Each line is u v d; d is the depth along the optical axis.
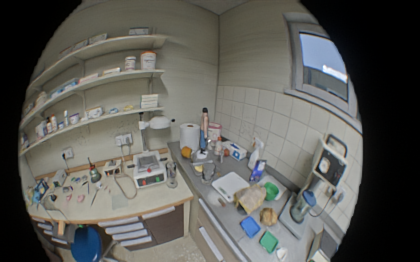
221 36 0.809
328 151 0.150
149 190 0.693
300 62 0.316
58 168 0.527
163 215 0.670
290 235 0.267
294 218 0.305
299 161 0.465
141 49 0.629
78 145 0.647
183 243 0.990
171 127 1.084
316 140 0.328
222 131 1.201
